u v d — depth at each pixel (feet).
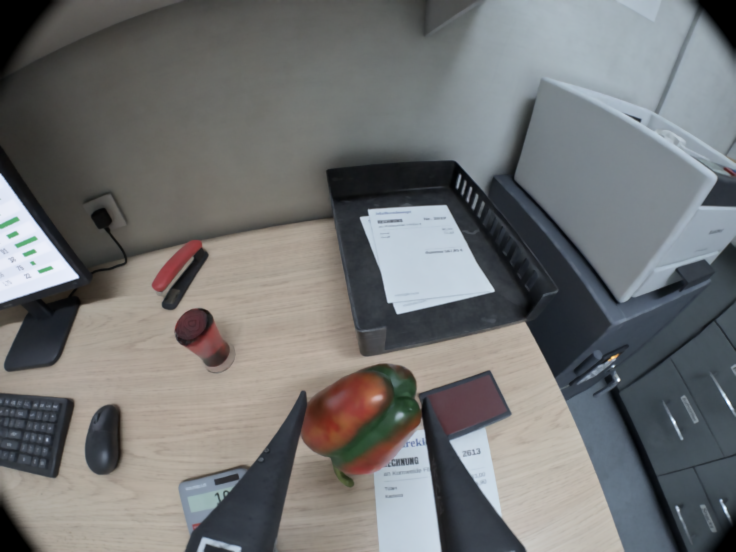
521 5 1.077
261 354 1.341
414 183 1.838
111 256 1.761
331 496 0.944
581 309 1.357
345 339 1.407
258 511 0.336
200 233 1.873
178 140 1.349
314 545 0.813
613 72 1.394
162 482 0.895
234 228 1.922
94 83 0.912
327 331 1.435
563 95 1.218
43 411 0.924
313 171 1.748
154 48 0.926
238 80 1.211
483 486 0.954
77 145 1.101
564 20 1.131
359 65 1.301
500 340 1.398
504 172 2.021
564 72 1.415
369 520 0.886
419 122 1.627
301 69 1.256
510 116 1.663
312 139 1.584
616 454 2.837
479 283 1.337
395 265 1.407
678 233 0.813
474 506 0.364
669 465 2.129
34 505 0.654
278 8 0.978
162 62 0.996
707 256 1.122
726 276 1.618
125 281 1.639
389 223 1.618
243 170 1.621
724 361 1.622
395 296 1.285
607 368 2.164
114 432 0.945
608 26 1.128
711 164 0.711
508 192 1.863
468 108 1.592
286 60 1.199
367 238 1.542
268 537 0.315
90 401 1.074
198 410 1.135
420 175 1.802
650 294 1.256
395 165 1.718
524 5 1.076
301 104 1.407
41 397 0.967
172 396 1.164
